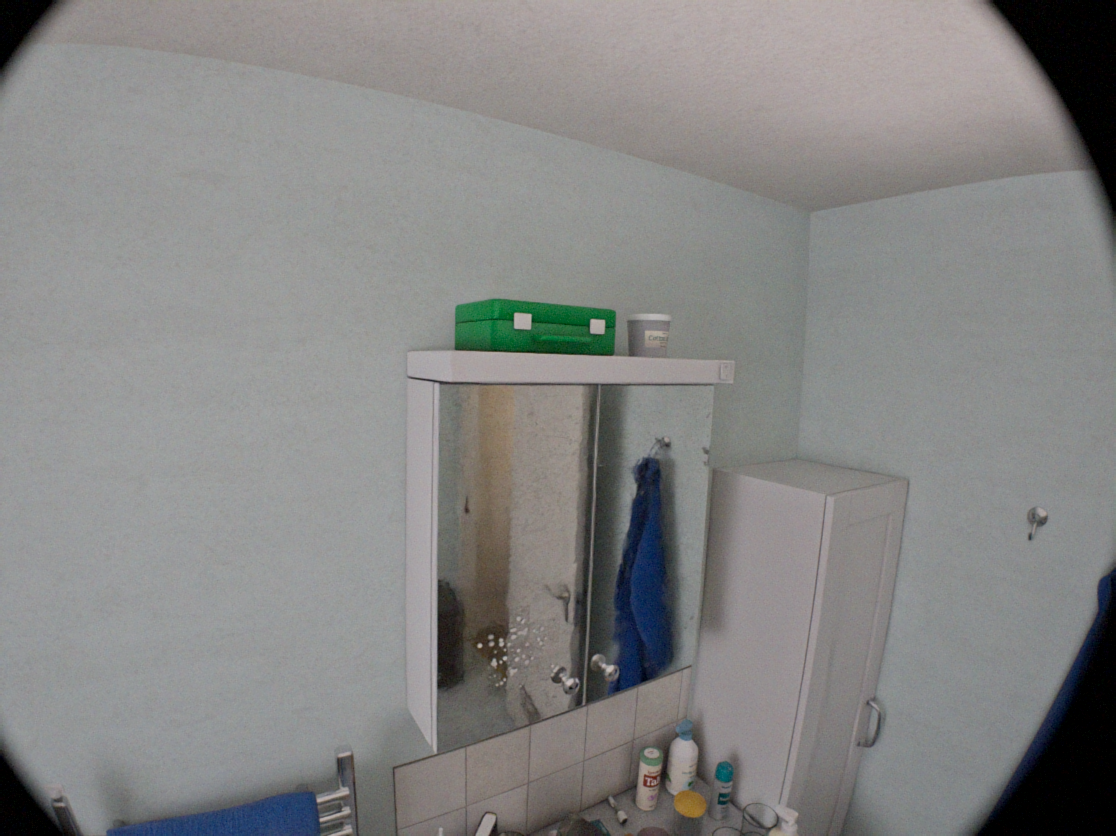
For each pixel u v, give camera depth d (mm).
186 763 801
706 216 1249
